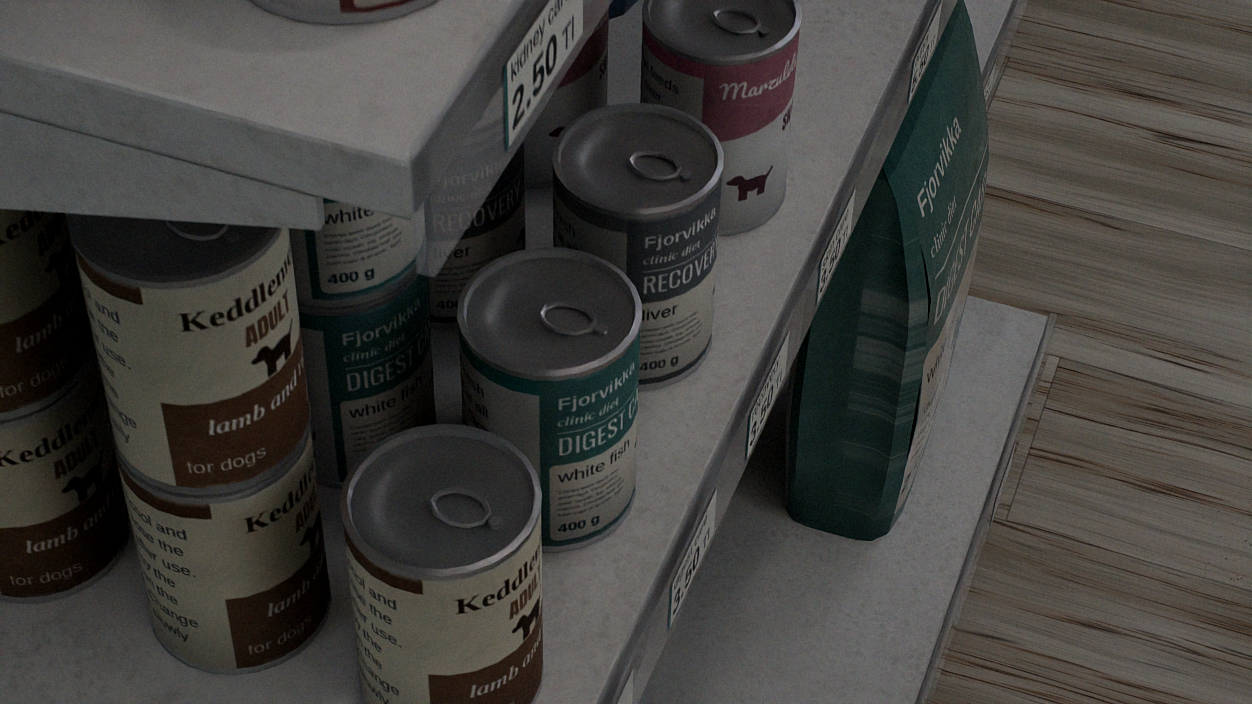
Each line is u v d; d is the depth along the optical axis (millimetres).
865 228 1335
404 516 813
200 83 597
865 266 1359
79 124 612
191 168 609
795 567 1503
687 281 967
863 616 1474
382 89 597
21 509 872
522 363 869
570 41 661
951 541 1522
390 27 616
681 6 1036
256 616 867
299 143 586
